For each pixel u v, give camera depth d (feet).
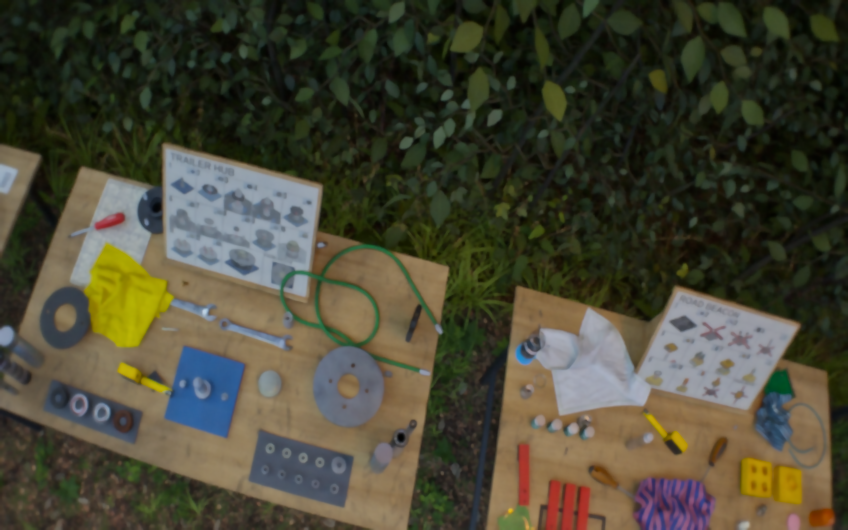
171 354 5.047
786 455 5.679
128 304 5.092
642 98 6.194
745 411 5.688
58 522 6.452
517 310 5.746
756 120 4.332
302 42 5.631
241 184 4.858
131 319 5.066
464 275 8.304
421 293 5.645
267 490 4.803
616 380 5.619
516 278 7.769
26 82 6.984
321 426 5.068
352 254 5.665
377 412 5.192
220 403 4.944
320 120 6.684
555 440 5.361
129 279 5.091
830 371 8.691
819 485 5.620
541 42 4.412
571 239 7.631
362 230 8.213
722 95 4.373
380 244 7.928
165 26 6.997
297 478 4.822
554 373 5.581
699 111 5.702
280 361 5.201
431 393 7.874
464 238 8.398
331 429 5.073
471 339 8.163
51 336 4.783
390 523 4.881
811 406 5.932
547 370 5.584
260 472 4.832
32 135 8.154
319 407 4.999
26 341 4.504
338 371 5.134
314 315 5.399
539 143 7.482
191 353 5.045
